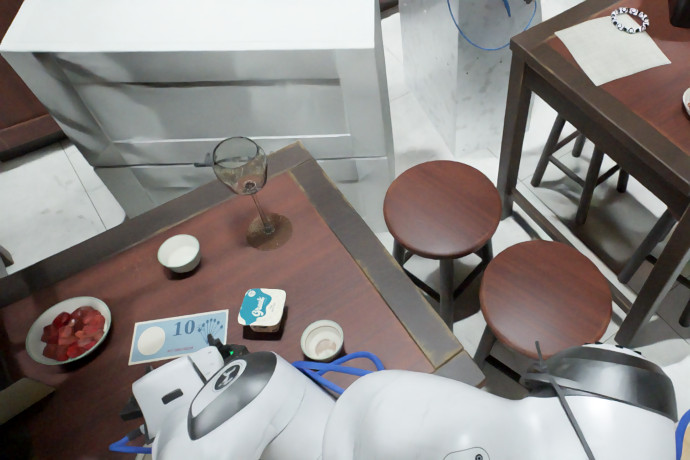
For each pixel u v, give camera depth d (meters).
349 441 0.469
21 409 0.897
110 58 1.337
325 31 1.386
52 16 1.378
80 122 1.481
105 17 1.384
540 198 2.074
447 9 1.731
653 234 1.671
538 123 2.286
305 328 0.990
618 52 1.419
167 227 1.098
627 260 1.936
